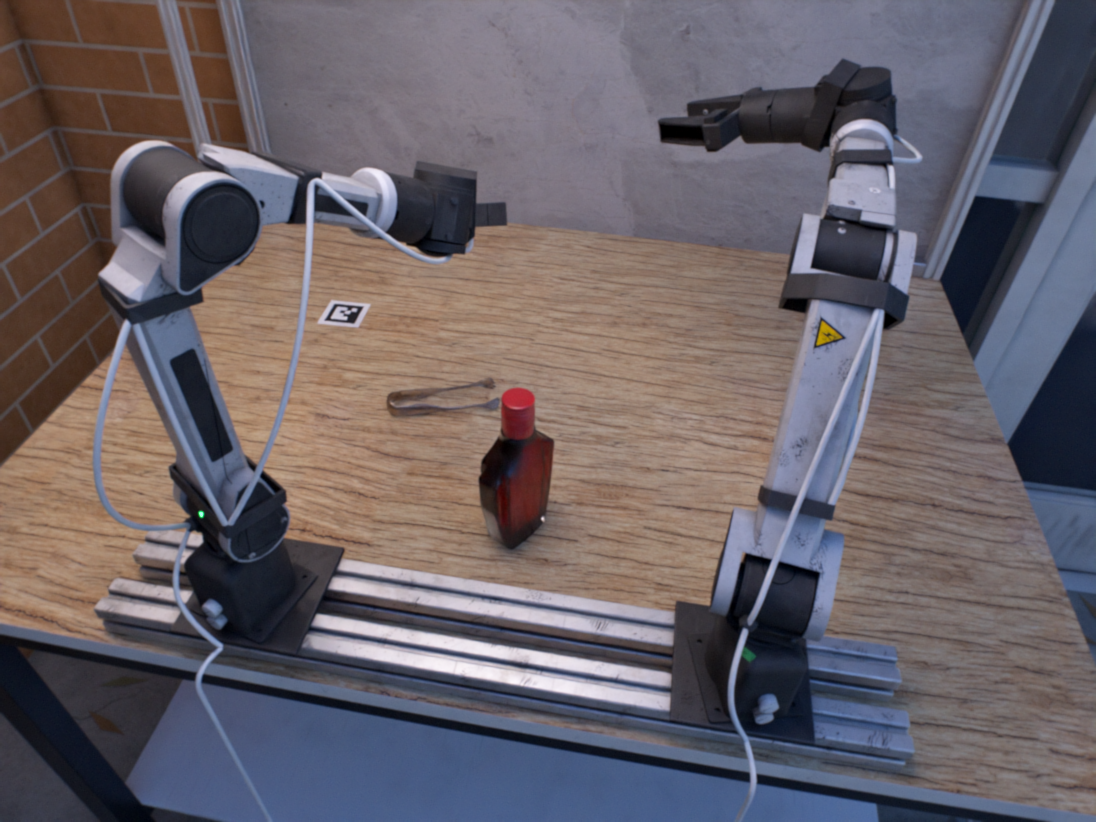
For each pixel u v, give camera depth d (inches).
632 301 50.06
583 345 46.25
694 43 47.31
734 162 51.76
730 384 43.94
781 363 45.61
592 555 34.42
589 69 49.37
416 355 44.94
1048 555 35.25
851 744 26.75
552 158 53.71
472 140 53.80
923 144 48.91
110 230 67.14
